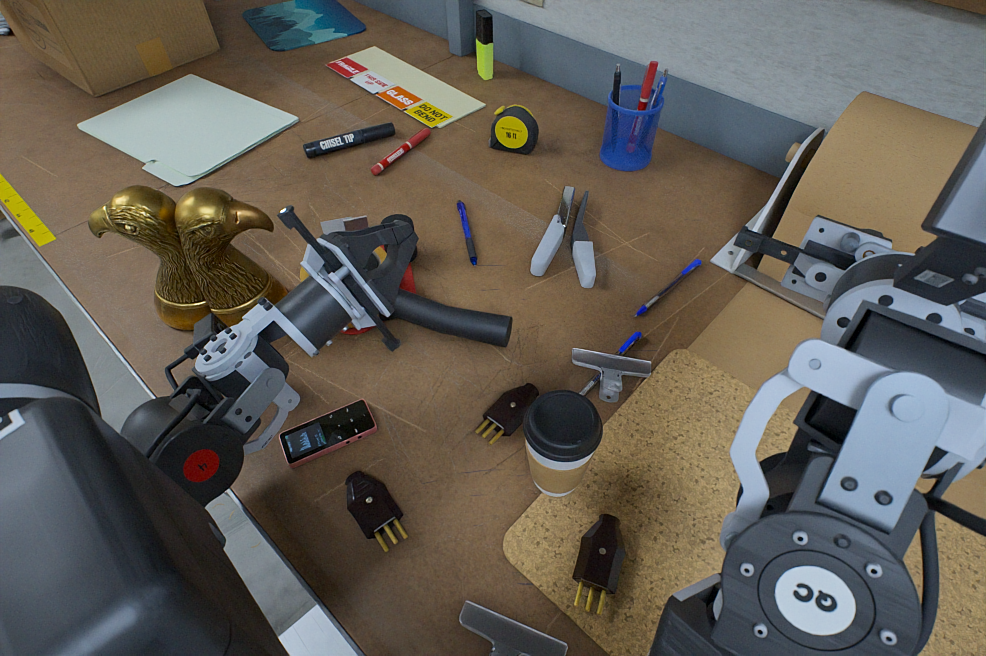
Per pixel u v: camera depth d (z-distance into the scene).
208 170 0.877
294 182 0.860
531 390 0.588
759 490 0.231
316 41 1.181
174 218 0.584
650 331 0.665
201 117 0.973
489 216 0.806
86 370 0.287
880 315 0.220
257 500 0.529
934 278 0.224
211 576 0.206
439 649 0.448
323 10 1.290
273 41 1.181
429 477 0.544
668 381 0.612
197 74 1.092
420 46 1.174
